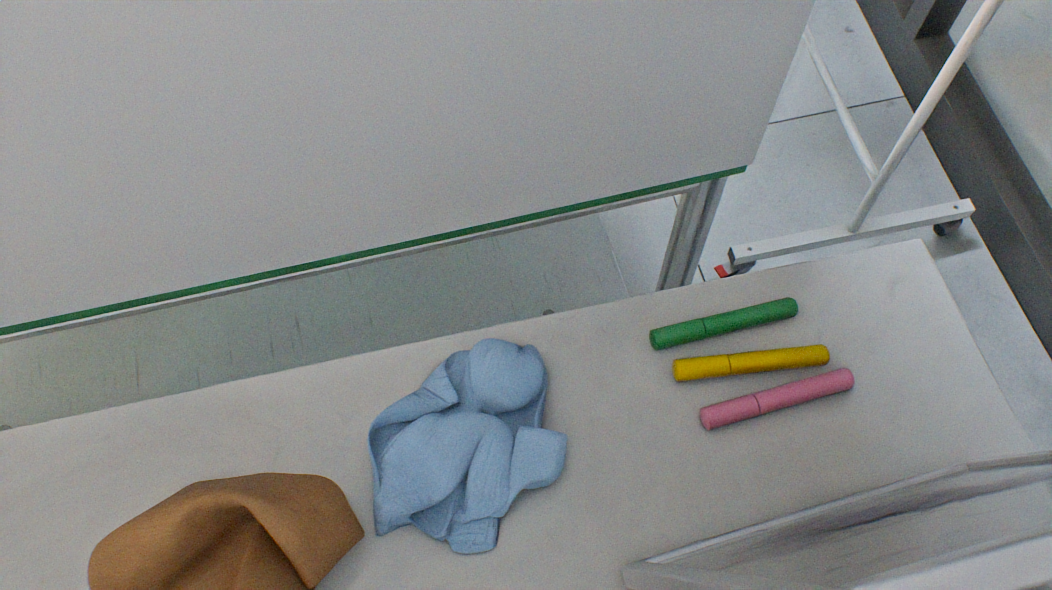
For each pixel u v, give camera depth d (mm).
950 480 710
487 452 743
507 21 664
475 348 787
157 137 674
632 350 830
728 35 744
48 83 611
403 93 698
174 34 601
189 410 797
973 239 1832
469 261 1525
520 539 751
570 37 695
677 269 1117
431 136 750
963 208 1750
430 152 767
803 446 793
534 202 874
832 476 782
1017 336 1739
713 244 1815
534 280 1511
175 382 1419
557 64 717
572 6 669
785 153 1919
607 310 848
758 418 803
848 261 877
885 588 359
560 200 883
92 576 682
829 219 1847
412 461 755
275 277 900
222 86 647
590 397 808
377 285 1501
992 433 803
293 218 796
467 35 665
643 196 953
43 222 722
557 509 763
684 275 1148
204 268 825
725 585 464
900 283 867
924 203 1868
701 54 754
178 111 657
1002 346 1729
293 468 775
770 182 1885
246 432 788
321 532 686
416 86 696
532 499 766
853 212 1855
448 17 646
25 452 779
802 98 1985
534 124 772
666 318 845
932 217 1740
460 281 1508
